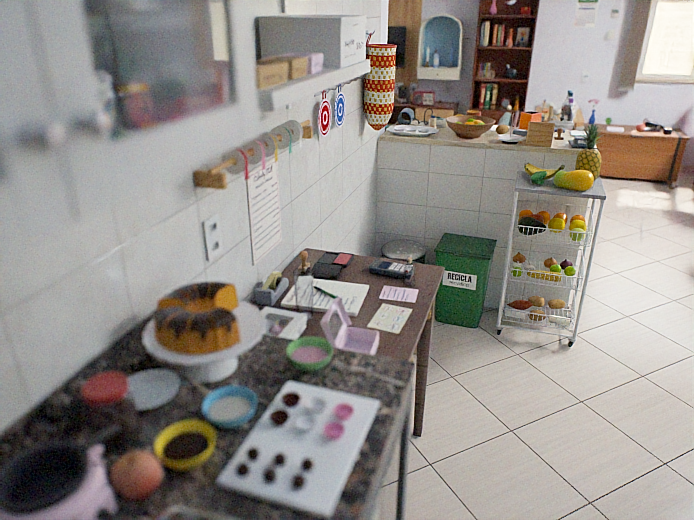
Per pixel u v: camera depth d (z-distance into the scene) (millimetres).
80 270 1080
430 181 3111
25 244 581
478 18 5629
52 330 1033
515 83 6033
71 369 1092
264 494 940
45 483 937
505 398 2556
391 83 2640
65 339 1067
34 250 970
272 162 1827
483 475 2142
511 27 5823
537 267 3118
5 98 536
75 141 627
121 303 1209
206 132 880
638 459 2215
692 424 2397
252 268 1803
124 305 1219
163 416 1134
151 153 757
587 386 2634
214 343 1148
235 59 936
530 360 2826
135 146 725
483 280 2942
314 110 2136
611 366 2778
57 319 1041
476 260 2898
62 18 587
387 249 3127
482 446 2281
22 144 561
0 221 549
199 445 1021
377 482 1028
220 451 1046
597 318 3197
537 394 2582
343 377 1250
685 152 5806
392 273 1958
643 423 2404
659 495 2054
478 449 2266
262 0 1629
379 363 1298
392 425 1109
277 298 1815
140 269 1256
